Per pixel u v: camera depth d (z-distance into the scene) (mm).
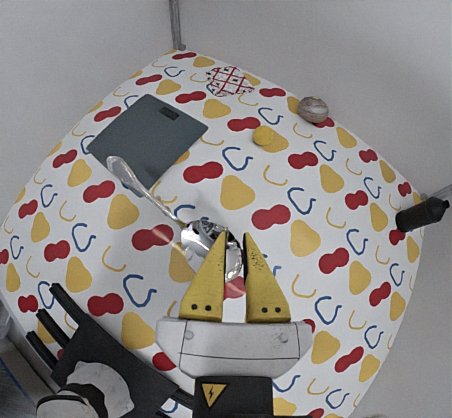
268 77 706
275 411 363
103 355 361
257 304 136
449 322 259
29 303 401
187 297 139
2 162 384
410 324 403
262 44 584
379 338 433
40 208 499
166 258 488
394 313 459
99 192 530
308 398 376
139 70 711
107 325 419
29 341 337
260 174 576
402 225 526
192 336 111
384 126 545
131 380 348
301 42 497
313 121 614
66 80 455
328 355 421
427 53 243
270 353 103
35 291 417
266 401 77
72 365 336
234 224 526
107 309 433
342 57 455
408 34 246
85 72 500
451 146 370
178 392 356
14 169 443
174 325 117
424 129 424
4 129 341
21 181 493
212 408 72
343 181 592
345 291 482
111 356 363
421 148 481
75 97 532
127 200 528
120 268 470
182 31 687
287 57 579
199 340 109
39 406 137
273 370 94
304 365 413
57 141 570
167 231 509
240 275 486
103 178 544
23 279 421
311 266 501
